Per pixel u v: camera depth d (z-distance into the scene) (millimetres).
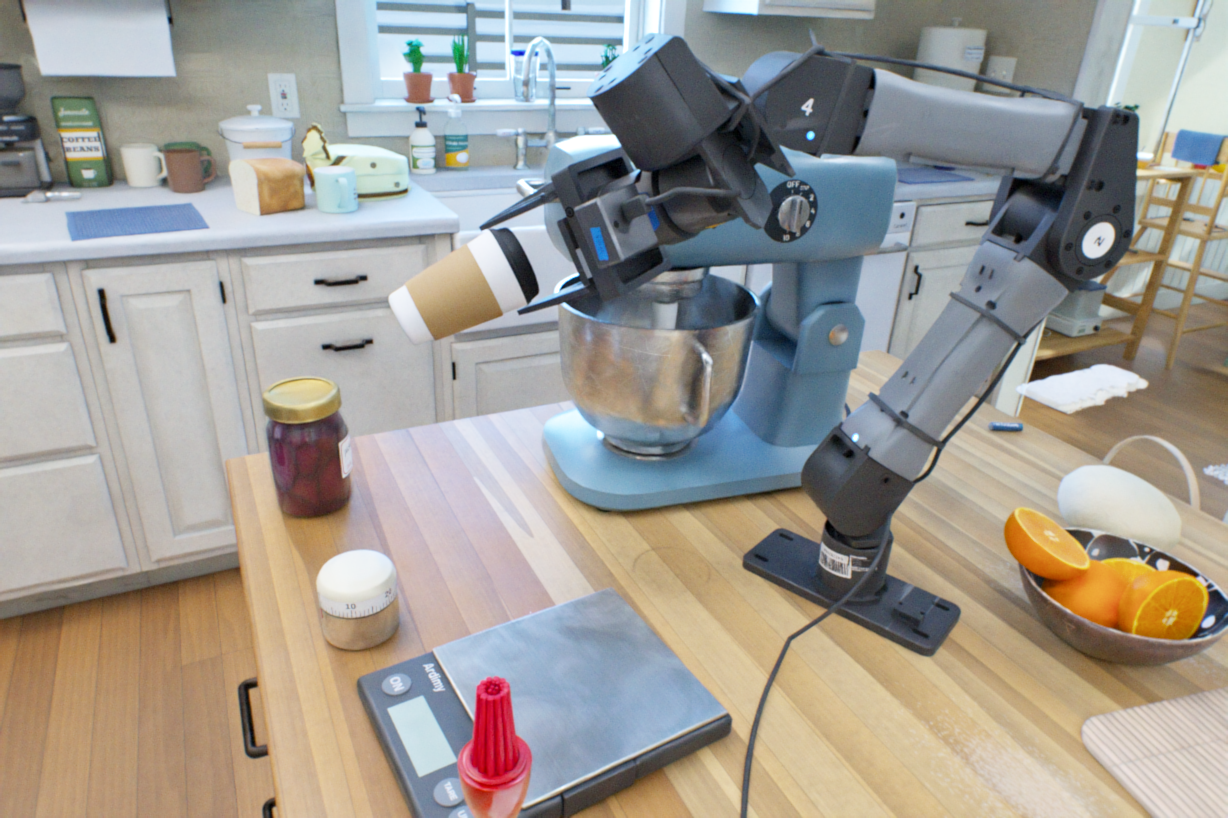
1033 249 621
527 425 1044
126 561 1977
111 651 1903
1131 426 3219
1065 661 697
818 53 567
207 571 2164
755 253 824
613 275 602
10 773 1600
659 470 882
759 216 562
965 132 569
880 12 3004
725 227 798
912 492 936
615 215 522
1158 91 3847
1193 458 2999
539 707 590
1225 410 3395
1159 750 609
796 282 894
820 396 933
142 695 1790
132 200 1974
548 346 2232
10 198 1940
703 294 965
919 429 669
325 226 1848
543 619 675
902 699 650
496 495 893
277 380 1952
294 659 661
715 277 949
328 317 1948
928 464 997
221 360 1877
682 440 871
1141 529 790
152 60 1975
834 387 934
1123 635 633
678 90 512
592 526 848
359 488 894
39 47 1872
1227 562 838
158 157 2116
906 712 638
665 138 520
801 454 928
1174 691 671
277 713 611
